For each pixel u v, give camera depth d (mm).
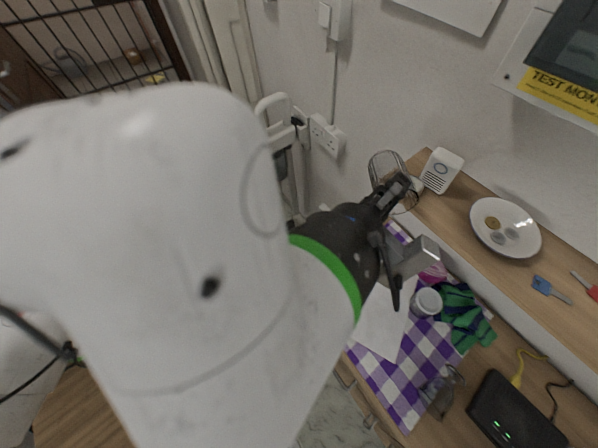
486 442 491
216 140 91
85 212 77
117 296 83
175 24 1862
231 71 1915
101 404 565
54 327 469
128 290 83
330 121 799
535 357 573
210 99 98
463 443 490
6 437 392
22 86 1244
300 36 725
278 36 819
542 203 421
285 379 130
